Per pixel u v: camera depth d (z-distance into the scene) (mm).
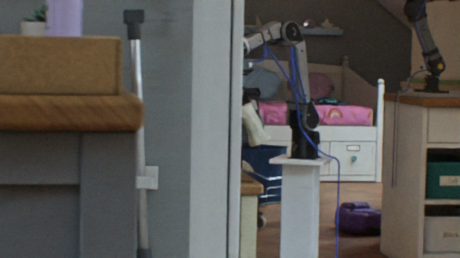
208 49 1837
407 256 4349
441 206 4657
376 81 8241
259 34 3015
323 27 8071
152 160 1729
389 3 7970
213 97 1846
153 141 1726
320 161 3098
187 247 1751
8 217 819
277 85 7913
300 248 3158
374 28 8198
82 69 805
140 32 1656
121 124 801
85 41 804
